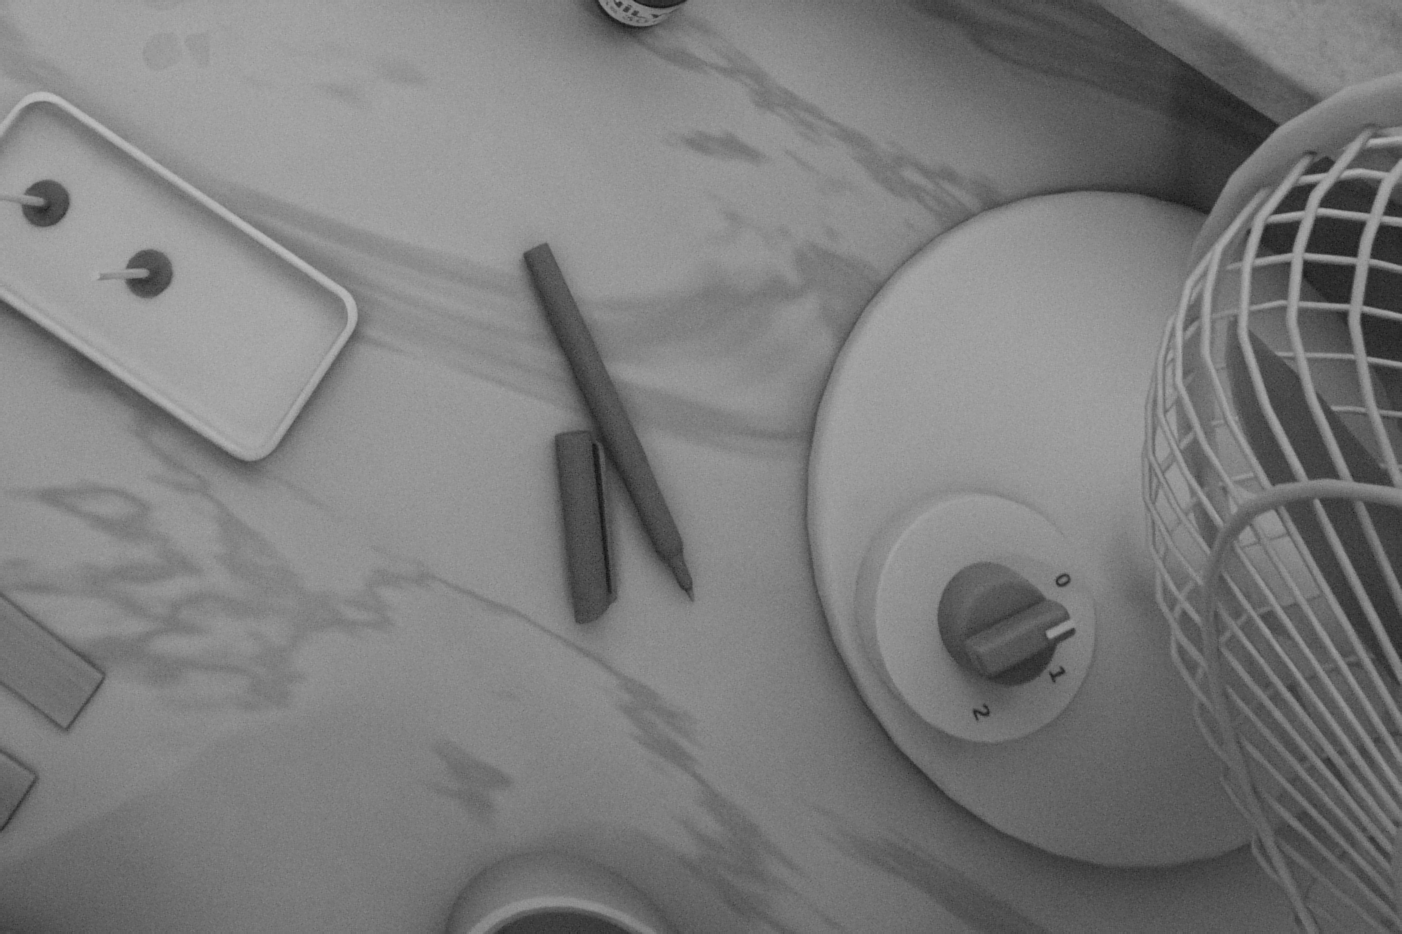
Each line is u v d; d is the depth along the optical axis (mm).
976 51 468
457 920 382
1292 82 370
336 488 415
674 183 446
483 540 417
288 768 398
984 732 388
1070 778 402
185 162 429
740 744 414
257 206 429
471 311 430
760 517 428
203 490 411
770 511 429
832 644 423
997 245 437
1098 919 415
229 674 401
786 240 447
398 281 430
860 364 426
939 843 415
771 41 460
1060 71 470
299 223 430
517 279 434
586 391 421
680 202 445
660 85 452
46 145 423
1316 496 196
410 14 447
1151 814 405
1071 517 403
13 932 371
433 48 446
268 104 436
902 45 465
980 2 471
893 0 468
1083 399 414
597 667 413
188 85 434
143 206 422
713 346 437
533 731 408
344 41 443
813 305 443
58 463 407
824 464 420
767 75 457
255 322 419
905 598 393
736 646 419
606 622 416
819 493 419
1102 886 418
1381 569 189
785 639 421
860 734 418
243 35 439
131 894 387
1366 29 374
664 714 413
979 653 367
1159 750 403
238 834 393
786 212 448
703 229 444
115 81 432
